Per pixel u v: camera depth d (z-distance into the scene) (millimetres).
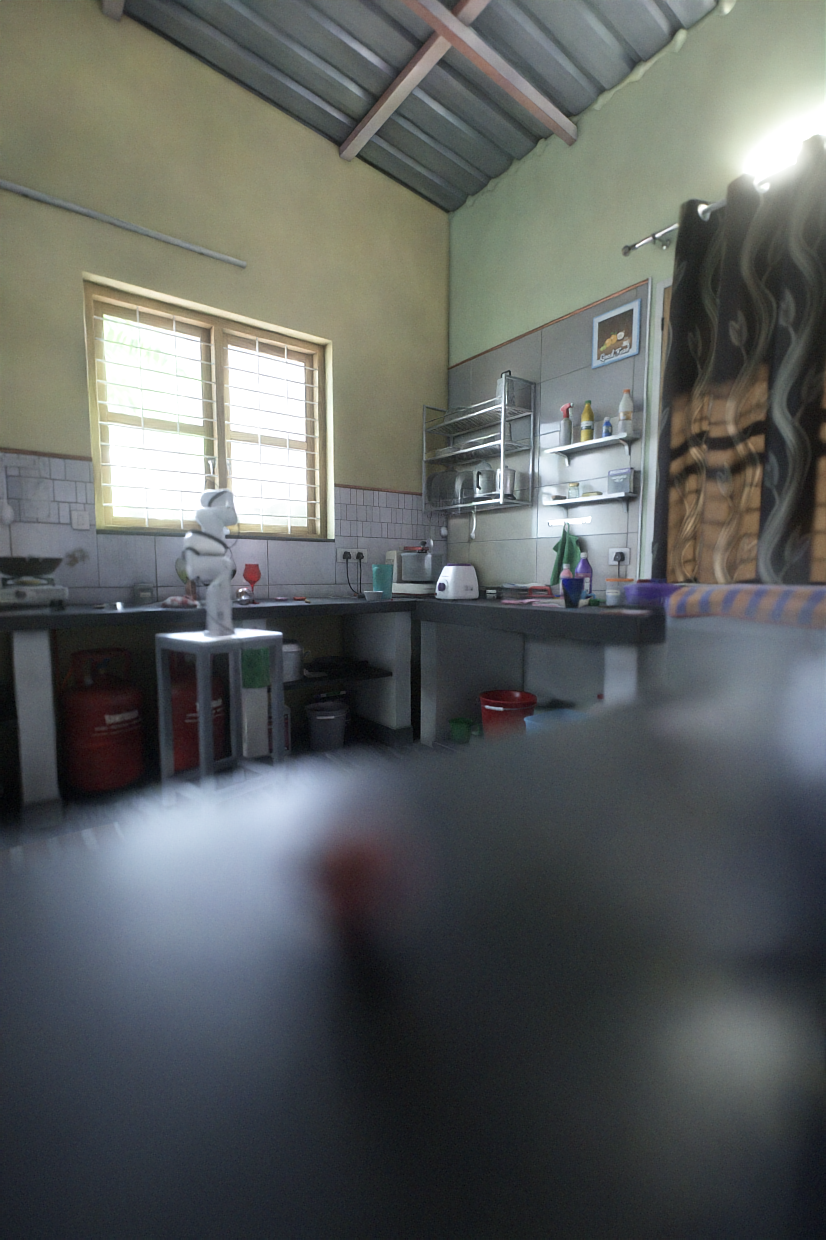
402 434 3715
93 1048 192
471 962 234
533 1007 210
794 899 126
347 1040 195
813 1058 120
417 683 3960
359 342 3469
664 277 2649
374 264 3489
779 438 2190
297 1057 188
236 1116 168
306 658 3424
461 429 3733
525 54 2663
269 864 312
